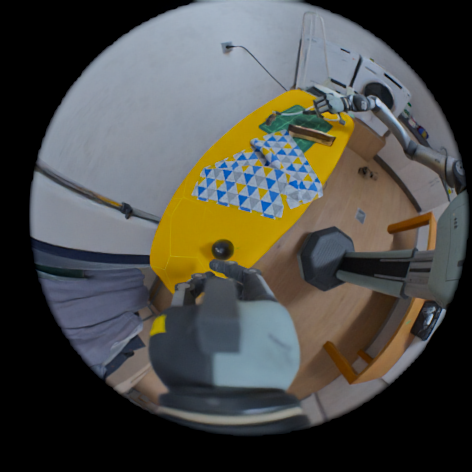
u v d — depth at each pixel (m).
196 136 0.743
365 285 0.528
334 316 1.015
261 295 0.084
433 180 0.502
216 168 0.455
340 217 1.250
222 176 0.439
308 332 1.004
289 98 0.537
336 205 1.281
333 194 1.310
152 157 0.564
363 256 0.679
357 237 1.185
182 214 0.430
